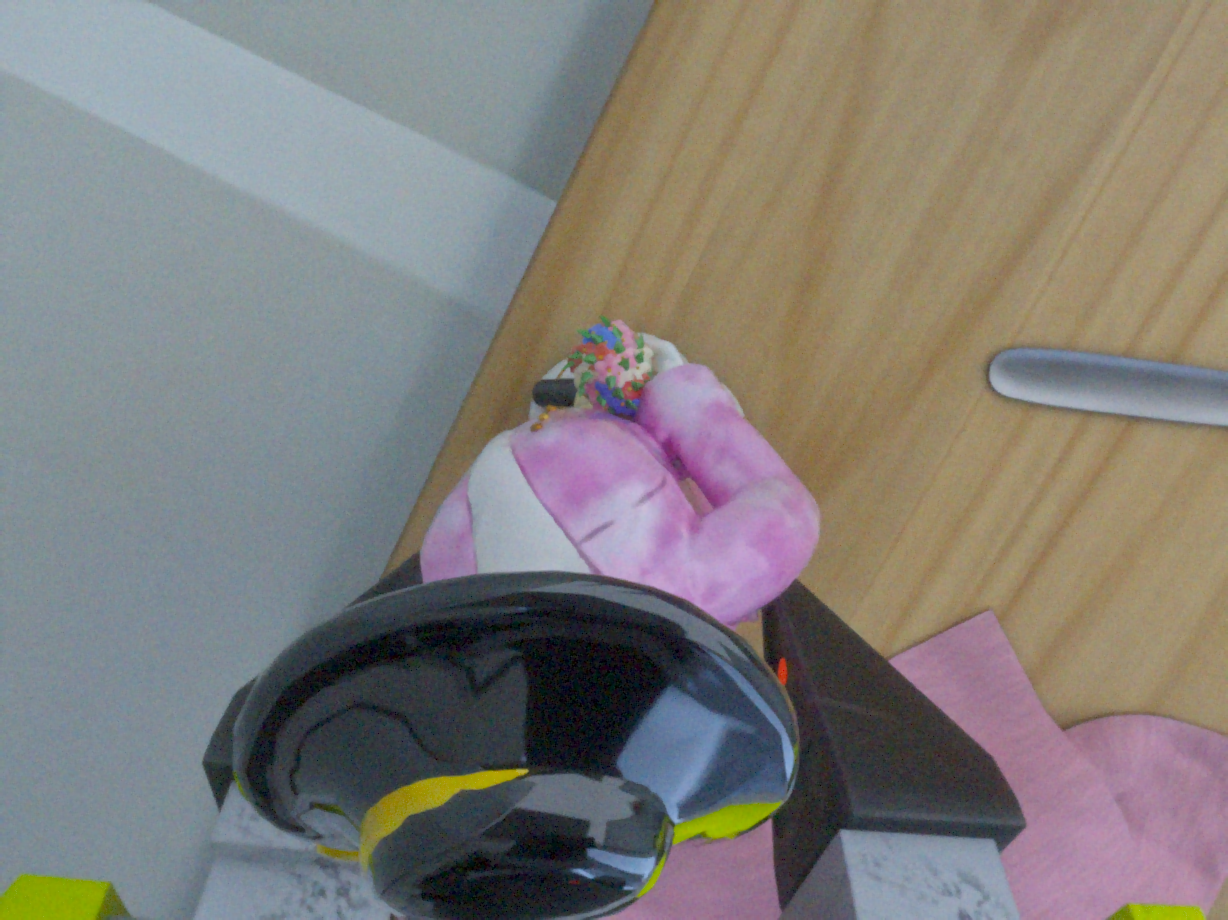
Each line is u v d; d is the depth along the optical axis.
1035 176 0.222
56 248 0.099
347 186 0.158
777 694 0.059
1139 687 0.233
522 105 0.225
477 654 0.053
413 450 0.290
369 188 0.167
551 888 0.056
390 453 0.266
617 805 0.057
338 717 0.057
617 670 0.055
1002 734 0.235
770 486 0.108
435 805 0.055
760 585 0.094
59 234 0.099
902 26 0.221
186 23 0.101
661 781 0.059
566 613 0.052
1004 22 0.218
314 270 0.162
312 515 0.227
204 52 0.106
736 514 0.098
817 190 0.228
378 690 0.055
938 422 0.232
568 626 0.053
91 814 0.184
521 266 0.306
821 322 0.232
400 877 0.056
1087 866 0.223
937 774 0.119
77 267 0.104
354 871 0.105
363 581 0.311
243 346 0.151
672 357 0.139
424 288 0.224
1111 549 0.230
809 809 0.125
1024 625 0.235
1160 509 0.227
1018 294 0.225
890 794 0.114
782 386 0.235
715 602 0.092
